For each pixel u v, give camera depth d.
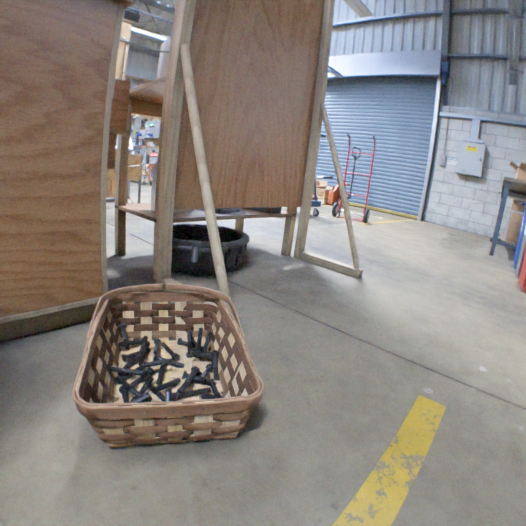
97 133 0.693
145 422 0.428
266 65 1.254
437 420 0.589
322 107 1.552
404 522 0.361
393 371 0.779
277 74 1.319
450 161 5.275
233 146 1.266
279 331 0.951
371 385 0.716
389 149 6.049
